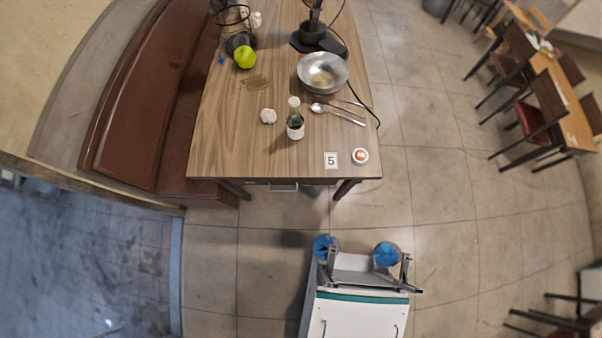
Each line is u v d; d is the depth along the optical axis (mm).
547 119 839
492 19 1965
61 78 411
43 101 362
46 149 393
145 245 1286
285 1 1009
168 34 895
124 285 1181
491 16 1963
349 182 909
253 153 723
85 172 568
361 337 728
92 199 1379
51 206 1341
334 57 776
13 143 276
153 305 1153
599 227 1100
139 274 1217
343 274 1027
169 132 1055
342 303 778
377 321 748
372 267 1205
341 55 812
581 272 1016
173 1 859
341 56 819
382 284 842
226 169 706
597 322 409
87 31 469
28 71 288
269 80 818
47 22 300
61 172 458
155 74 858
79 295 1108
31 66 294
